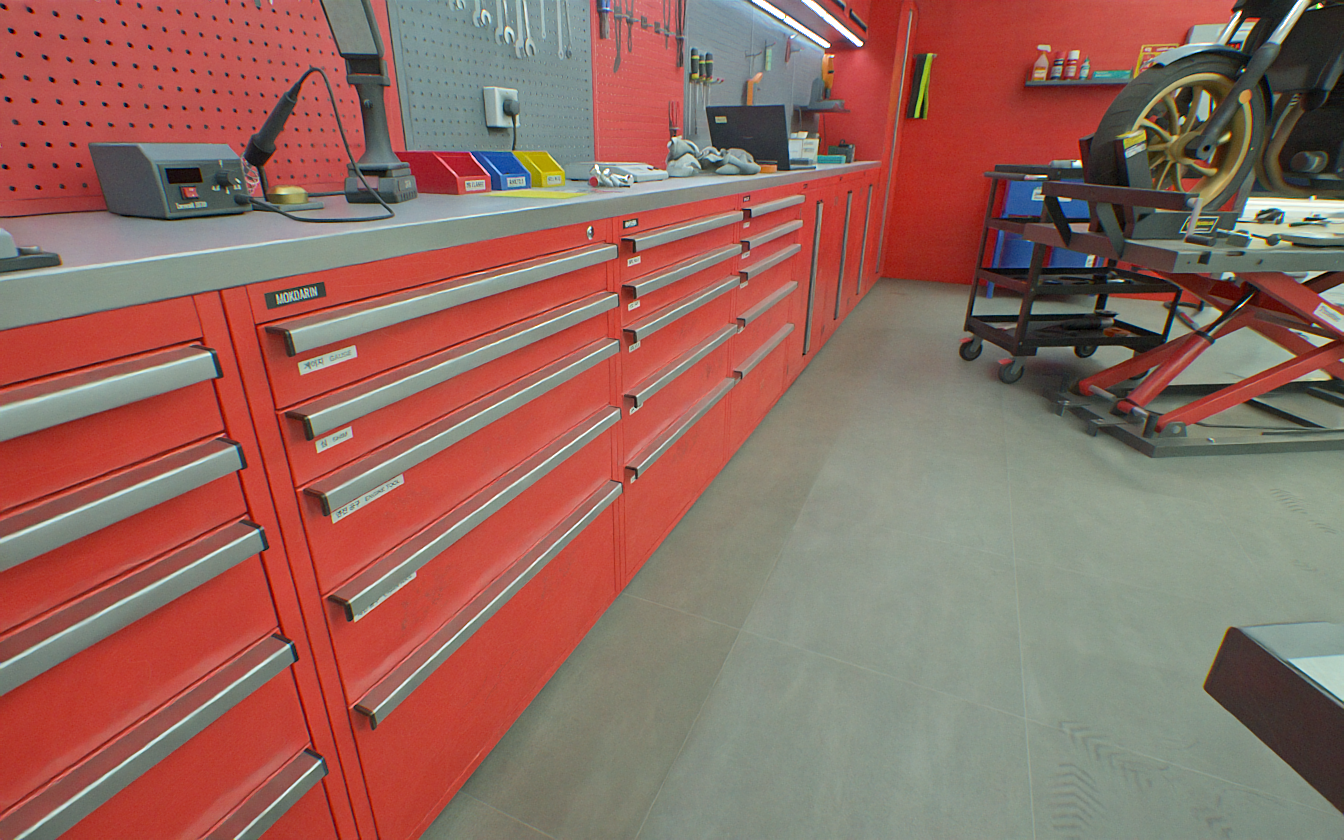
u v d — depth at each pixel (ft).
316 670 2.577
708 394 6.294
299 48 3.588
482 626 3.539
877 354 11.638
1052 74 15.068
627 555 5.187
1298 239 6.972
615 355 4.436
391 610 2.886
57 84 2.688
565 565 4.279
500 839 3.470
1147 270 15.420
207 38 3.165
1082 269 11.072
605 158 6.684
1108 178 7.273
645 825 3.550
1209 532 6.332
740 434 7.640
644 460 4.967
